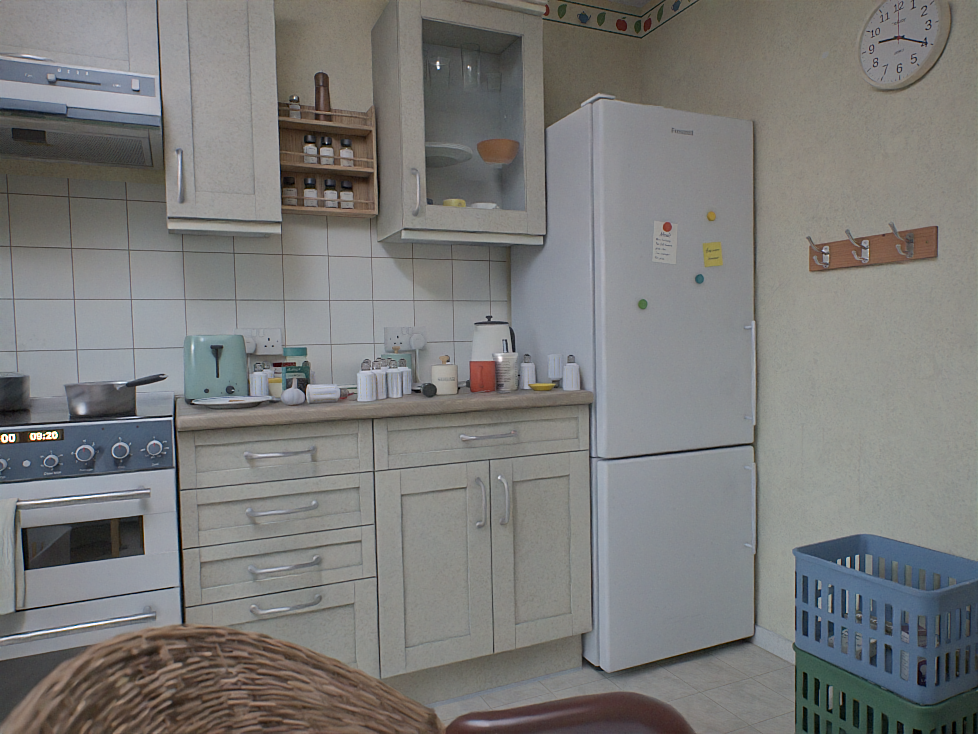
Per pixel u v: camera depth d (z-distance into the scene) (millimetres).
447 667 2052
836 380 2080
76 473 1561
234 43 1927
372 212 2335
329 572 1831
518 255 2568
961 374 1747
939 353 1796
